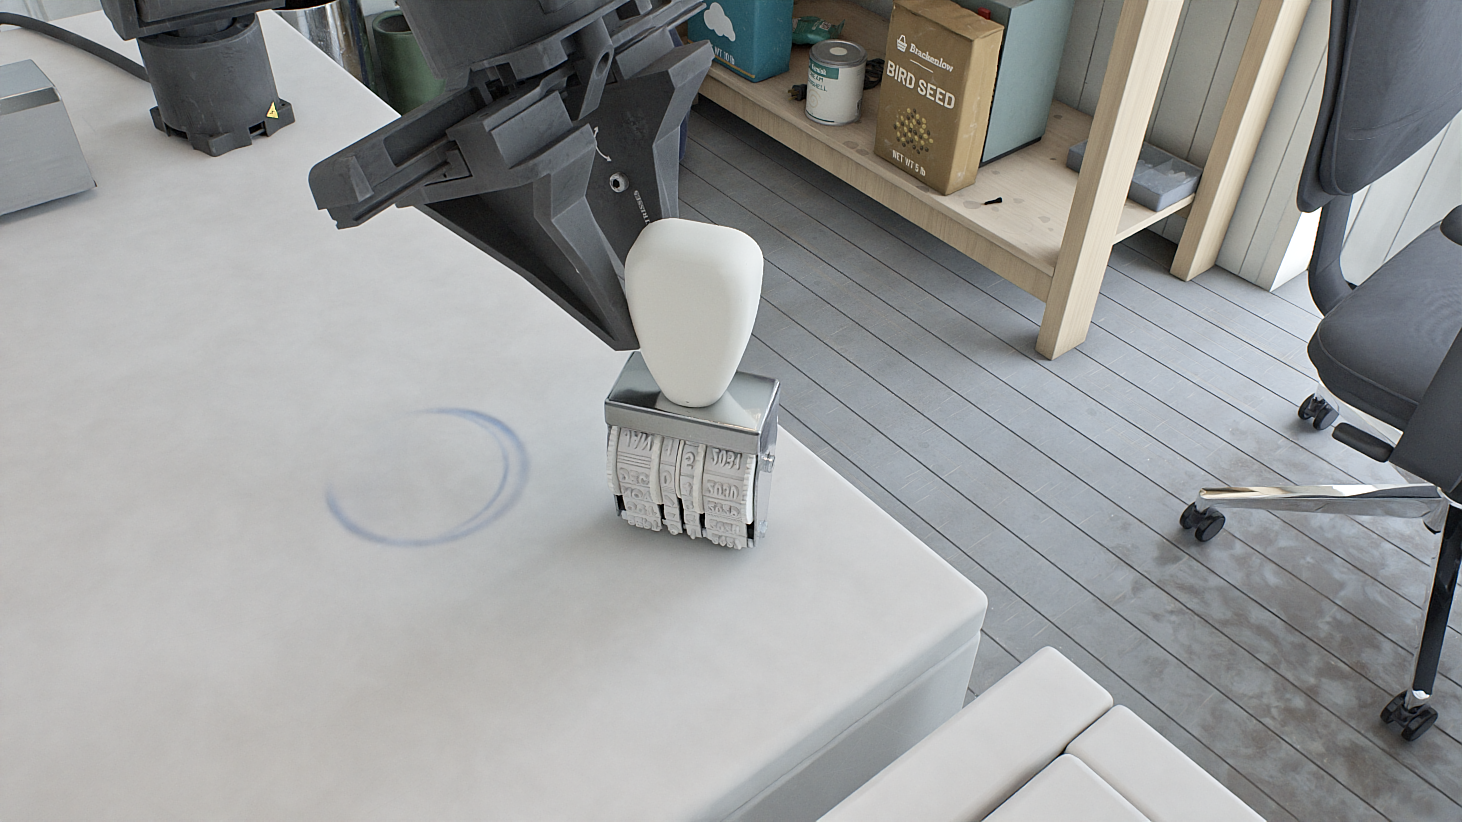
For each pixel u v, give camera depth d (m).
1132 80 1.674
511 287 0.558
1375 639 1.575
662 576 0.427
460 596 0.418
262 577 0.422
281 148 0.648
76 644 0.399
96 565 0.424
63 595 0.414
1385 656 1.555
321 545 0.434
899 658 0.404
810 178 2.428
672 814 0.358
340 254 0.574
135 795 0.358
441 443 0.476
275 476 0.460
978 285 2.159
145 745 0.371
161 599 0.414
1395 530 1.725
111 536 0.435
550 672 0.395
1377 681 1.524
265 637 0.403
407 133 0.315
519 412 0.492
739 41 2.342
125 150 0.641
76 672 0.390
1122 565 1.659
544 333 0.532
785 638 0.408
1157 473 1.800
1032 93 2.102
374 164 0.302
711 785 0.366
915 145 2.067
